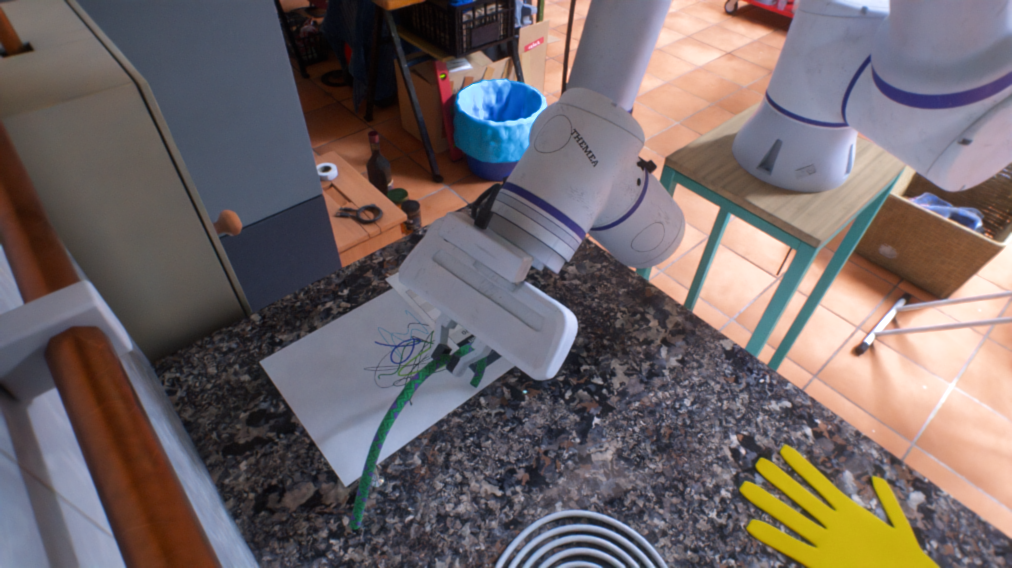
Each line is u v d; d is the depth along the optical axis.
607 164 0.544
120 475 0.142
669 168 1.012
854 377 1.787
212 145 0.968
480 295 0.571
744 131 0.993
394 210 1.540
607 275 0.828
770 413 0.675
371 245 1.532
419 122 2.307
